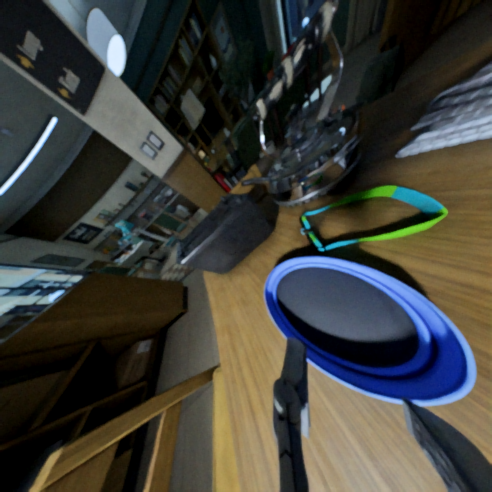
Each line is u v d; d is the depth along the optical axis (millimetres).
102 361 1394
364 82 1402
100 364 1411
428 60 1482
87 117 946
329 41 230
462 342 120
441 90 311
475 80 202
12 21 788
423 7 1399
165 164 1165
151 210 4861
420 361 136
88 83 892
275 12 3266
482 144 217
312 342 184
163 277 2829
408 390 130
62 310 996
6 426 910
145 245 3460
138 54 3408
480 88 203
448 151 234
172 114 3905
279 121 2821
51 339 1021
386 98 398
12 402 952
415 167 245
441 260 167
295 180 289
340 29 2991
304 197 325
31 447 935
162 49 3483
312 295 207
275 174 319
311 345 178
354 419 149
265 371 203
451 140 234
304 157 273
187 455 855
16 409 945
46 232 4440
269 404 187
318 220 290
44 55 832
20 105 2525
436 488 125
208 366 1014
